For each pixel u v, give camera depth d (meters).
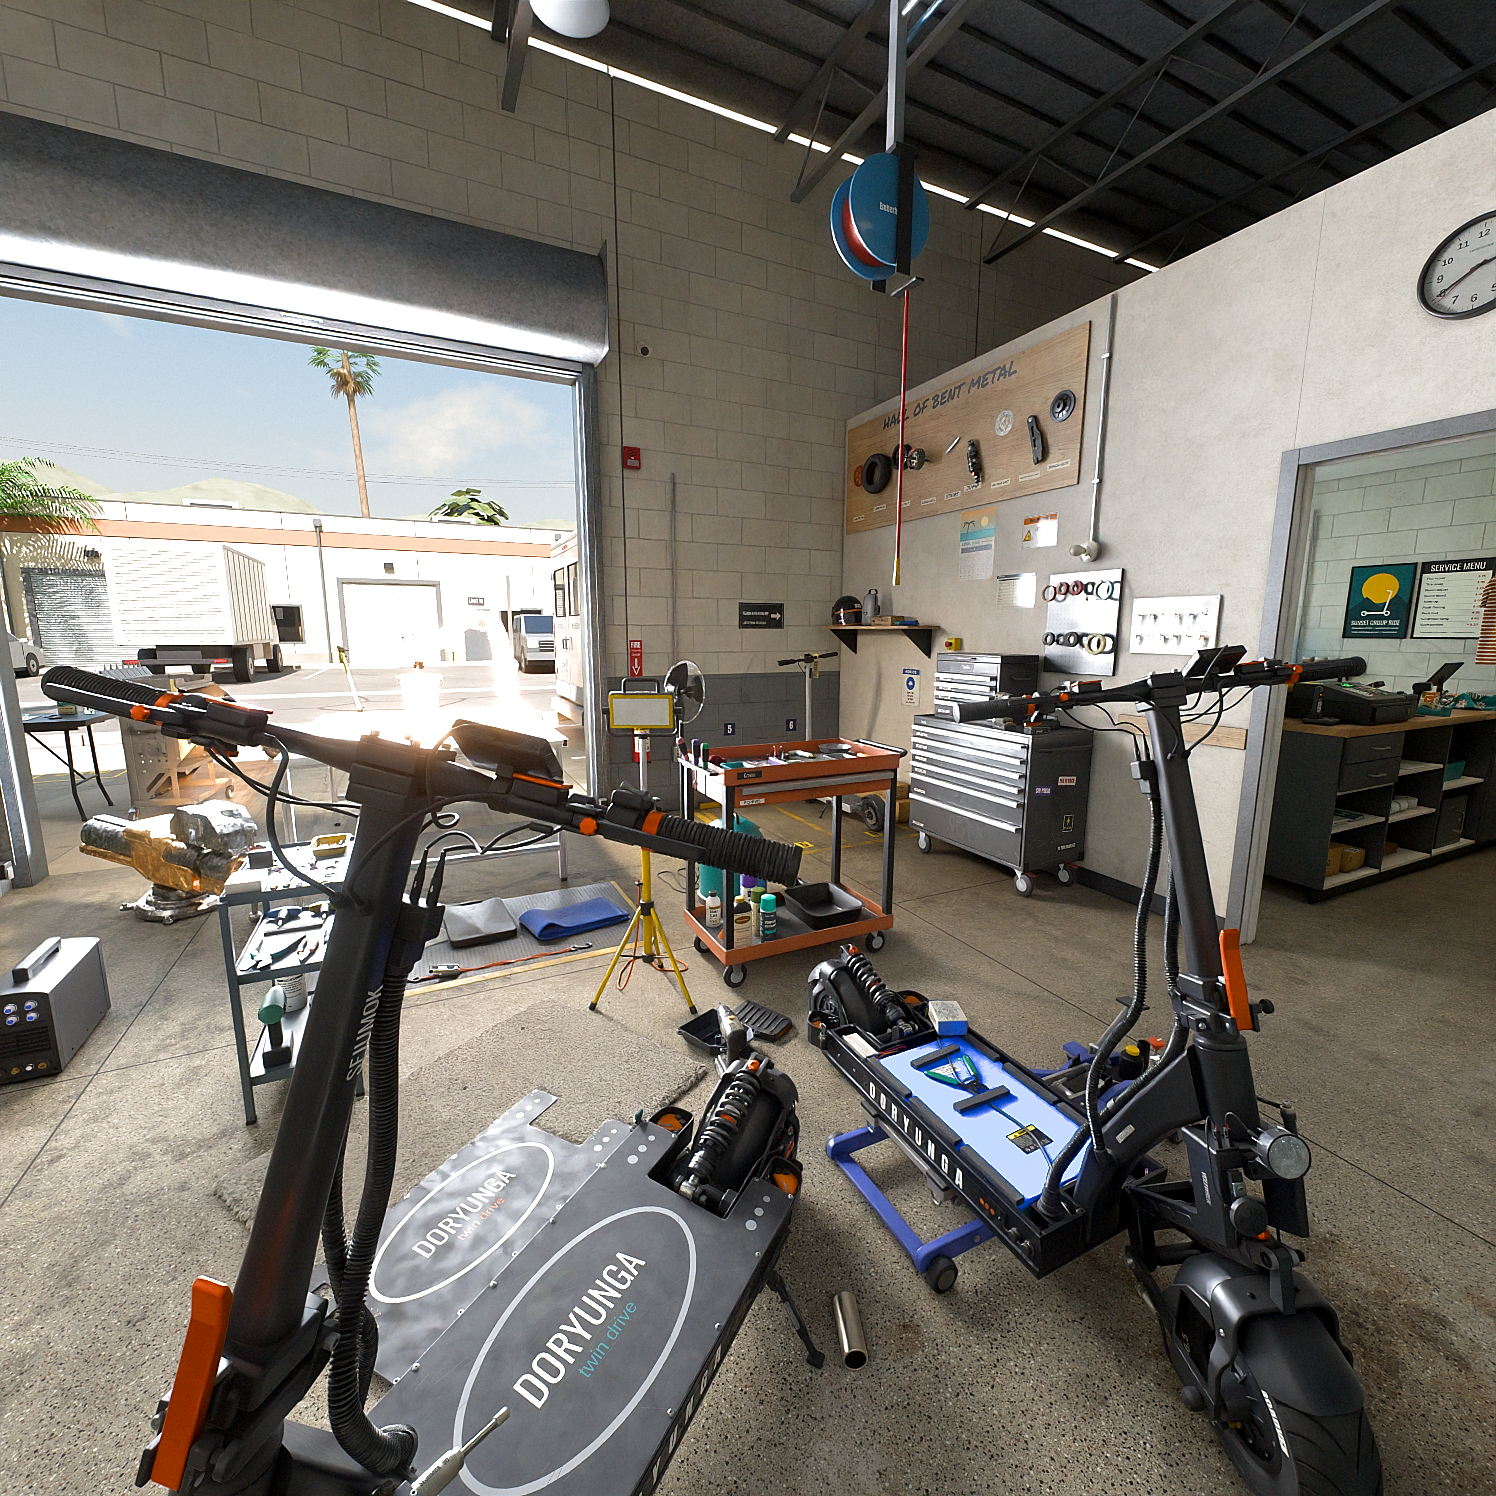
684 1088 2.078
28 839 3.700
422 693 4.653
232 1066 2.191
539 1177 1.730
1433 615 5.626
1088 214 5.830
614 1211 1.304
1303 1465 0.967
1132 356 3.320
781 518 5.360
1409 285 2.402
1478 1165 1.802
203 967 2.830
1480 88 4.463
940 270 5.668
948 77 4.391
